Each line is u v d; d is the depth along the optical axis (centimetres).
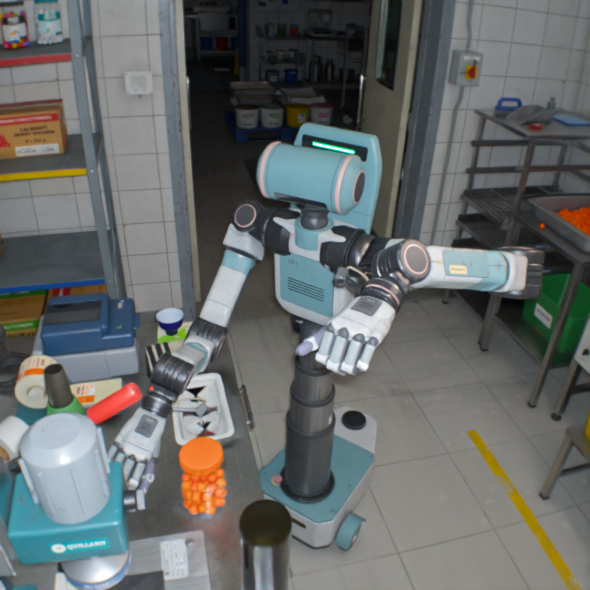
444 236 322.8
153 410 106.8
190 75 963.7
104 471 68.0
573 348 258.0
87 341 132.9
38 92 230.5
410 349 298.8
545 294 283.1
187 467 100.3
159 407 107.0
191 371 110.3
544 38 272.1
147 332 159.4
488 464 231.0
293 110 619.0
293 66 865.9
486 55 270.5
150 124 250.0
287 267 144.1
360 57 883.3
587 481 222.7
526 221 252.5
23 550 65.4
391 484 220.8
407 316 326.7
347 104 805.9
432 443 240.6
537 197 254.4
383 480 222.4
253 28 821.9
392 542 198.1
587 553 192.1
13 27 193.6
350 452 205.6
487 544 197.5
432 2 261.5
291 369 280.5
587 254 225.7
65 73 229.4
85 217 265.2
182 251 286.6
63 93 233.6
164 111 248.5
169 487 113.2
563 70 284.3
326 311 144.2
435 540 199.1
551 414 257.0
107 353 136.3
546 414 258.2
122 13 222.6
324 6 828.4
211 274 361.6
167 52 235.3
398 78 298.7
